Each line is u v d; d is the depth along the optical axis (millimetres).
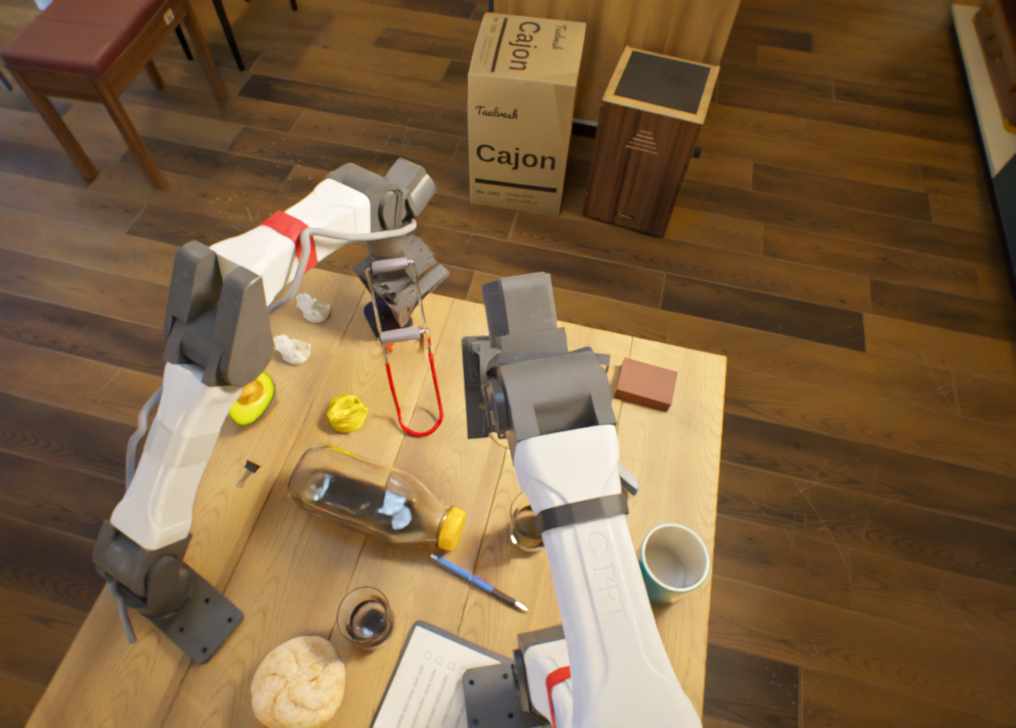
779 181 2342
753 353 1934
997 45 2504
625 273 2096
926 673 1466
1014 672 1470
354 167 754
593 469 384
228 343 601
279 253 632
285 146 2409
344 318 1009
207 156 2374
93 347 1913
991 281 2099
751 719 1412
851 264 2131
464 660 742
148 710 715
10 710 1402
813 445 1772
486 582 788
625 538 368
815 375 1895
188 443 640
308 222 669
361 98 2571
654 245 2165
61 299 2008
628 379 926
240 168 2341
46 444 1742
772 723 1408
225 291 588
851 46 2814
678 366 969
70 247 2125
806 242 2181
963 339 1972
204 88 2592
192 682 730
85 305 1997
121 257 2104
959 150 2449
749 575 1579
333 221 689
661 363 971
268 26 2836
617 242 2170
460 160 2380
